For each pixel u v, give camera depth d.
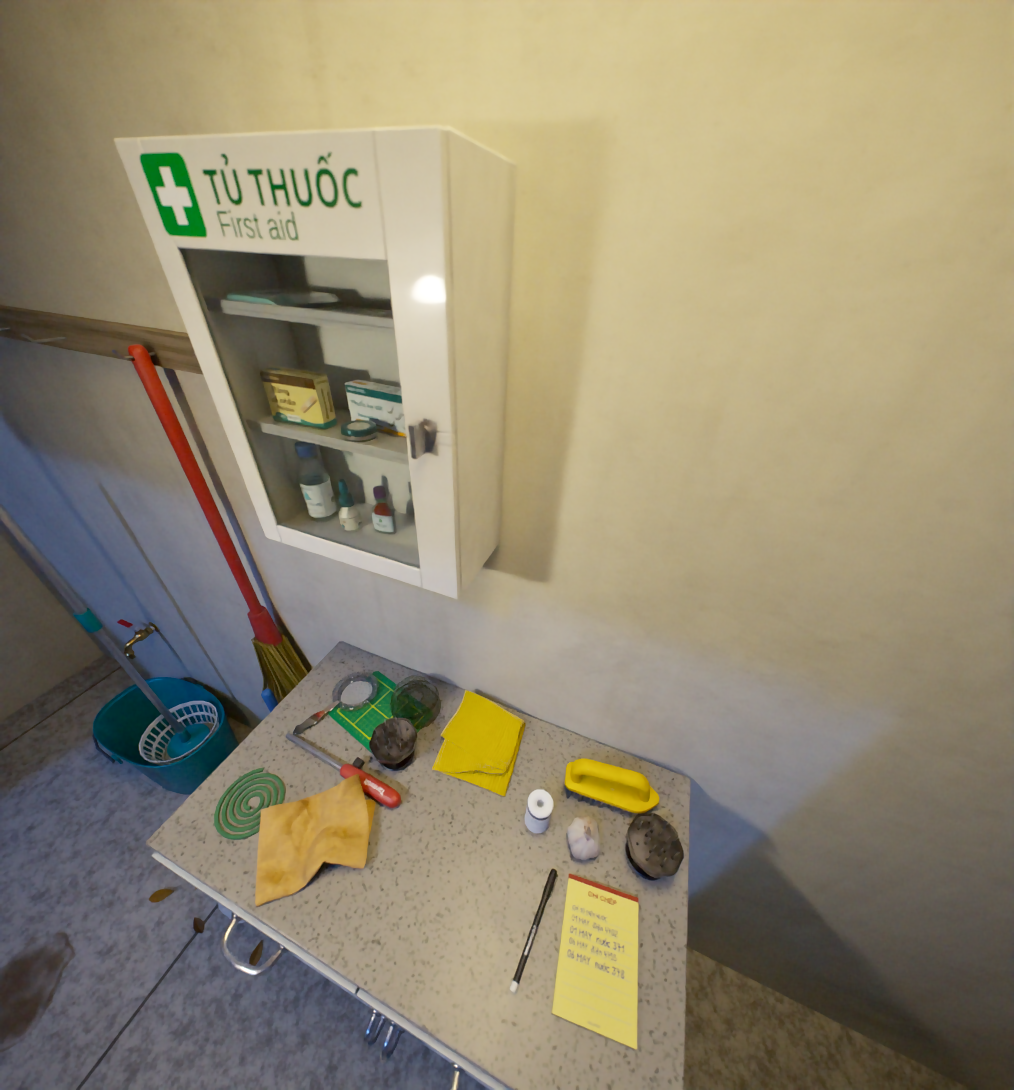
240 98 0.414
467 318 0.348
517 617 0.690
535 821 0.633
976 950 0.715
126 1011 1.059
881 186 0.290
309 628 1.000
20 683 1.691
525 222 0.381
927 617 0.440
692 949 1.205
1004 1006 0.775
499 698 0.850
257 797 0.688
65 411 0.873
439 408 0.365
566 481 0.514
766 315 0.353
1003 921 0.651
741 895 0.920
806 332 0.349
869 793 0.609
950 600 0.422
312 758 0.744
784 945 0.974
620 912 0.583
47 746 1.592
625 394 0.431
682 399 0.413
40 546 1.429
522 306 0.422
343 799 0.660
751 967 1.116
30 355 0.807
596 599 0.602
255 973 0.588
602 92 0.317
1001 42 0.244
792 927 0.913
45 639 1.731
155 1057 1.002
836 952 0.900
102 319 0.672
